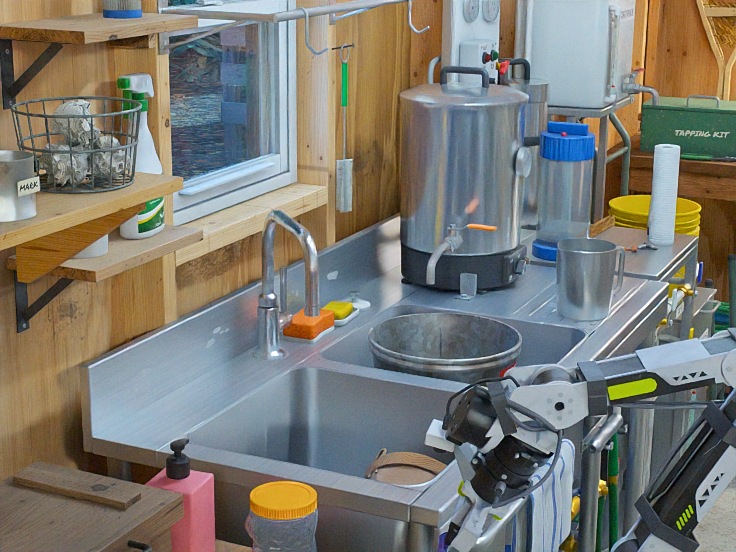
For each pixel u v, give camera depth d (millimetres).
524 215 3654
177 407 2360
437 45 3421
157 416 2319
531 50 3692
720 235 5357
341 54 2848
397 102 3426
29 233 1639
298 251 3008
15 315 2193
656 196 3456
